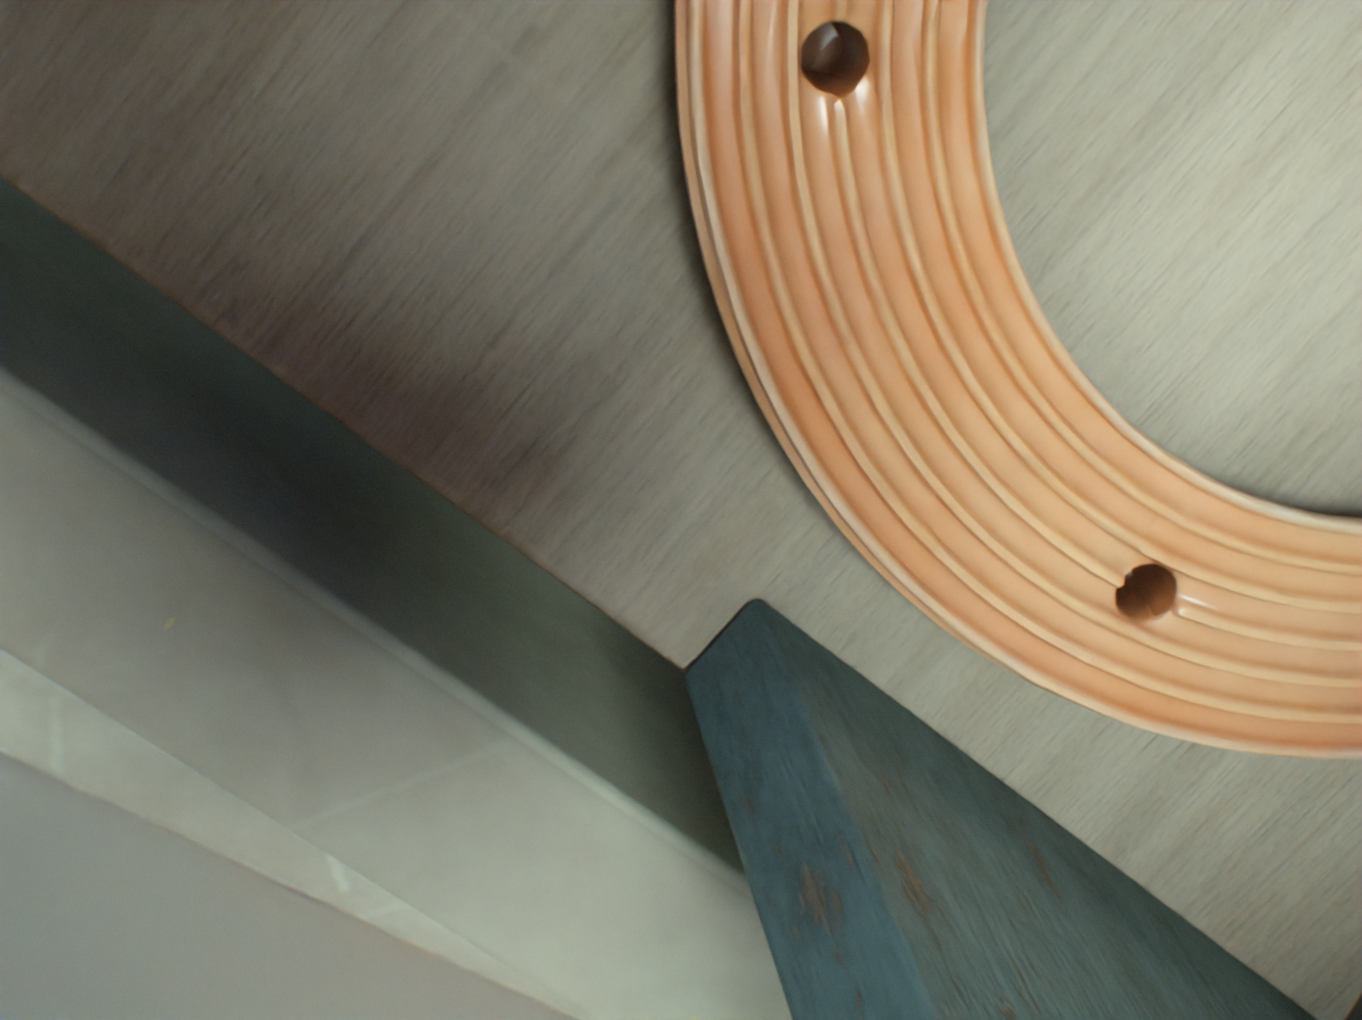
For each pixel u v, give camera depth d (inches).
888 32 11.42
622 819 14.14
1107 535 12.93
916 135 11.74
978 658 14.03
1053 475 12.64
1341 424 13.75
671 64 12.14
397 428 12.76
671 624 13.57
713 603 13.56
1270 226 13.12
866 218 11.88
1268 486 13.85
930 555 12.78
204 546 12.89
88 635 12.98
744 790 12.01
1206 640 13.36
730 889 14.51
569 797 13.98
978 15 11.46
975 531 12.70
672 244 12.57
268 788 13.59
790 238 11.85
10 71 11.59
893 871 10.67
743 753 12.30
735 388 12.99
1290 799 14.88
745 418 13.08
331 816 13.75
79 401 12.86
